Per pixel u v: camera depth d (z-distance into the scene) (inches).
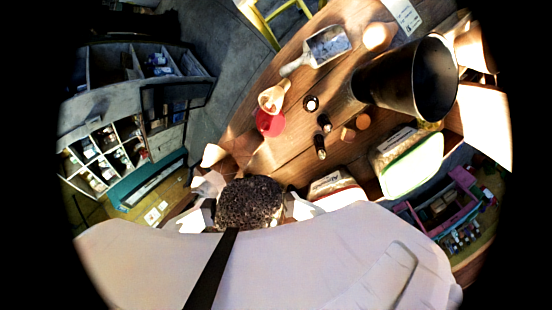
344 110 10.21
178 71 26.56
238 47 35.42
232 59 38.41
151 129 39.04
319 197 10.87
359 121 9.75
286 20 27.27
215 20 29.91
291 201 3.39
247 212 2.56
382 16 4.55
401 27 4.23
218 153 9.98
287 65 8.14
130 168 35.05
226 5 25.96
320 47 7.95
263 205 2.92
